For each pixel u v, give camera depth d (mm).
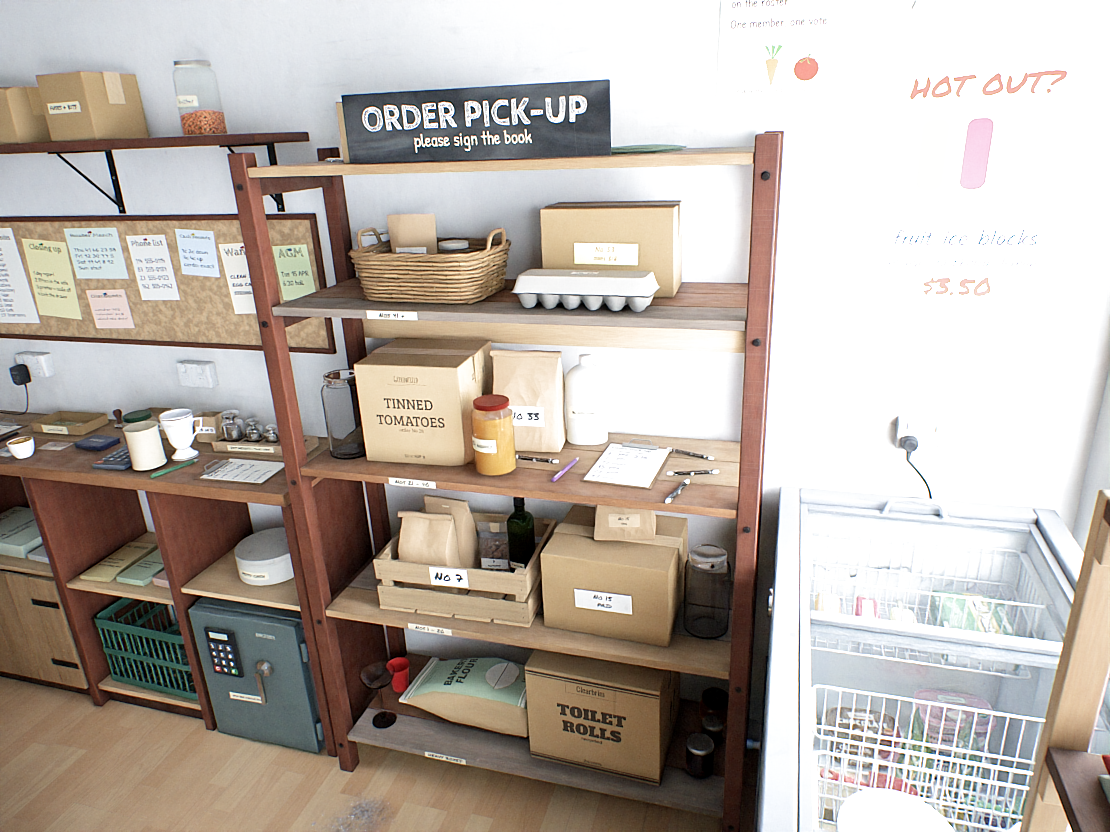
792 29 1579
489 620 1919
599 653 1796
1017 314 1649
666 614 1769
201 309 2246
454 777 2169
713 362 1878
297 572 2033
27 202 2307
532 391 1840
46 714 2476
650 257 1621
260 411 2336
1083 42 1453
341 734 2152
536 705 1974
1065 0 1439
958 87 1533
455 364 1759
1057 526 1671
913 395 1770
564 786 2124
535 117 1396
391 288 1694
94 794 2162
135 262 2253
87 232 2253
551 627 1892
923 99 1557
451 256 1602
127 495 2542
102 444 2259
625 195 1796
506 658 2404
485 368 1914
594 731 1940
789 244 1731
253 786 2167
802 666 1282
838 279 1728
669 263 1616
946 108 1552
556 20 1704
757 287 1395
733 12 1599
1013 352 1678
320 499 2087
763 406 1472
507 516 2132
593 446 1912
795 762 1087
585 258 1652
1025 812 761
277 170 1592
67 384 2527
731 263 1782
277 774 2204
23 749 2335
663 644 1801
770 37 1596
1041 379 1681
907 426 1764
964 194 1596
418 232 1770
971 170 1577
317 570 1960
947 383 1740
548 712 1967
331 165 1554
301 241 2071
